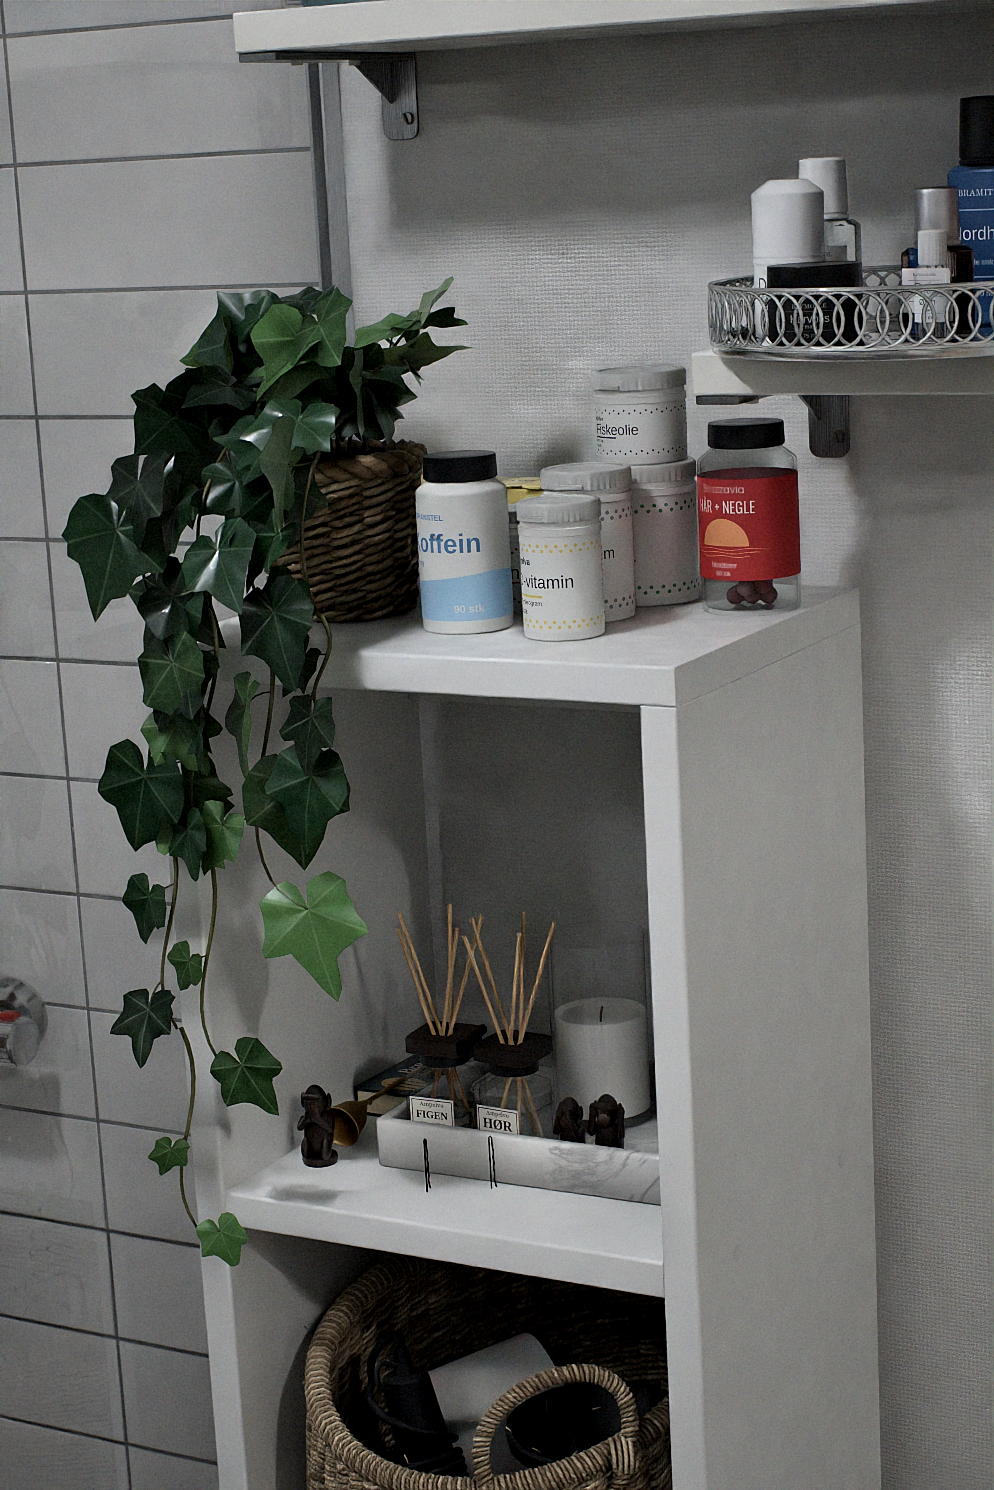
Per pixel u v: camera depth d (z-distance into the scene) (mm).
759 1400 1844
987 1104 1986
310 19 1848
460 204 2038
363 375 1805
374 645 1789
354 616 1875
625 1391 1826
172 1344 2406
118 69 2156
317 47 1851
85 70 2171
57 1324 2467
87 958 2360
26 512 2291
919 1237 2035
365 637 1820
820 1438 1946
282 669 1733
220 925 1894
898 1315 2057
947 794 1951
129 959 2338
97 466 2246
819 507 1952
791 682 1821
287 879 1964
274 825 1778
